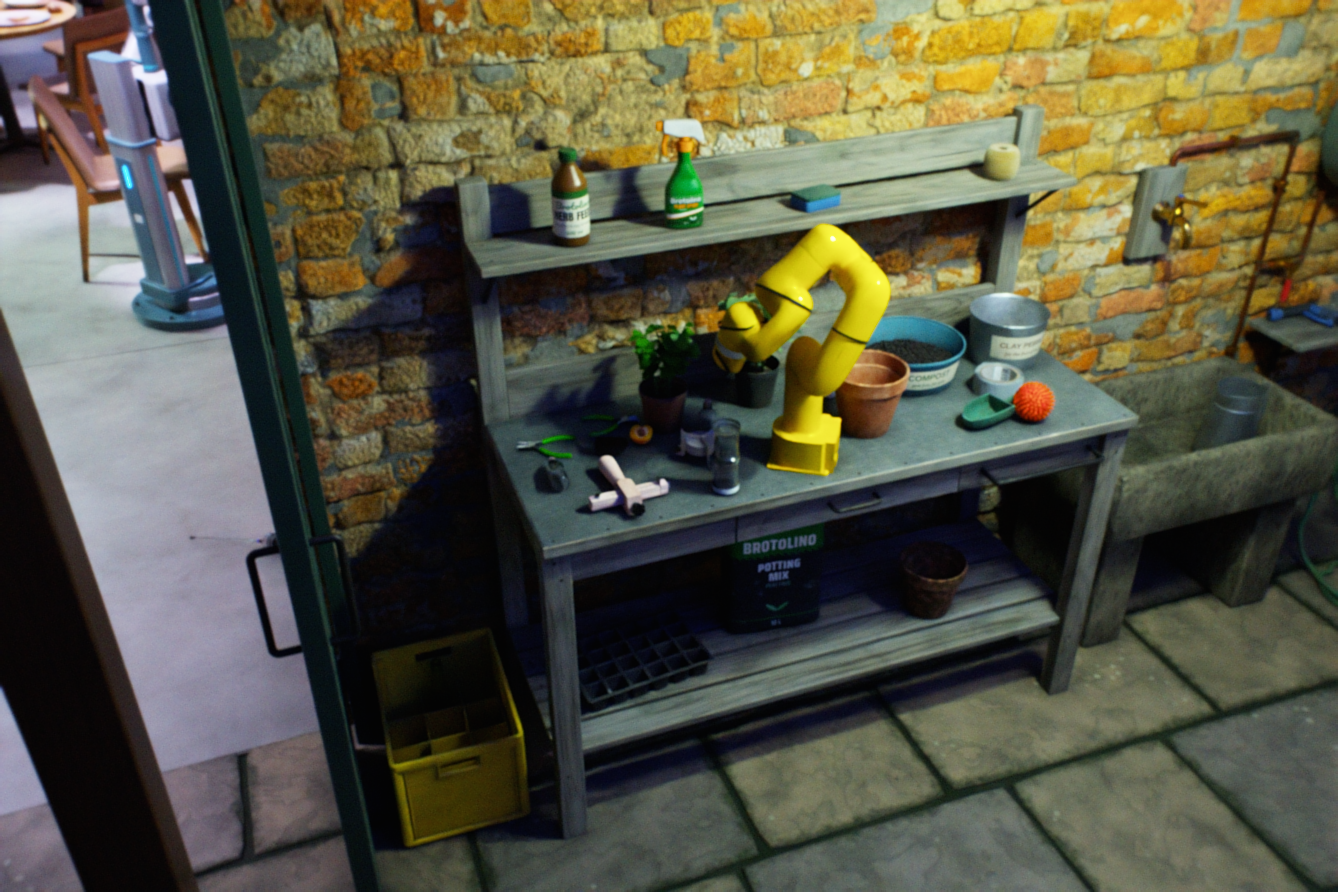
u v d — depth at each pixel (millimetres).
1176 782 2878
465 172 2447
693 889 2623
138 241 4979
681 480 2457
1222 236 3300
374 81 2297
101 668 1545
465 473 2819
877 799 2834
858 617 3024
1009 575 3157
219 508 3903
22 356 4843
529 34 2350
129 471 4101
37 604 1468
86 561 1563
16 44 9320
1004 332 2773
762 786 2869
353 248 2445
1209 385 3438
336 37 2233
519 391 2652
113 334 5010
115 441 4271
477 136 2410
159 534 3783
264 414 1615
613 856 2701
